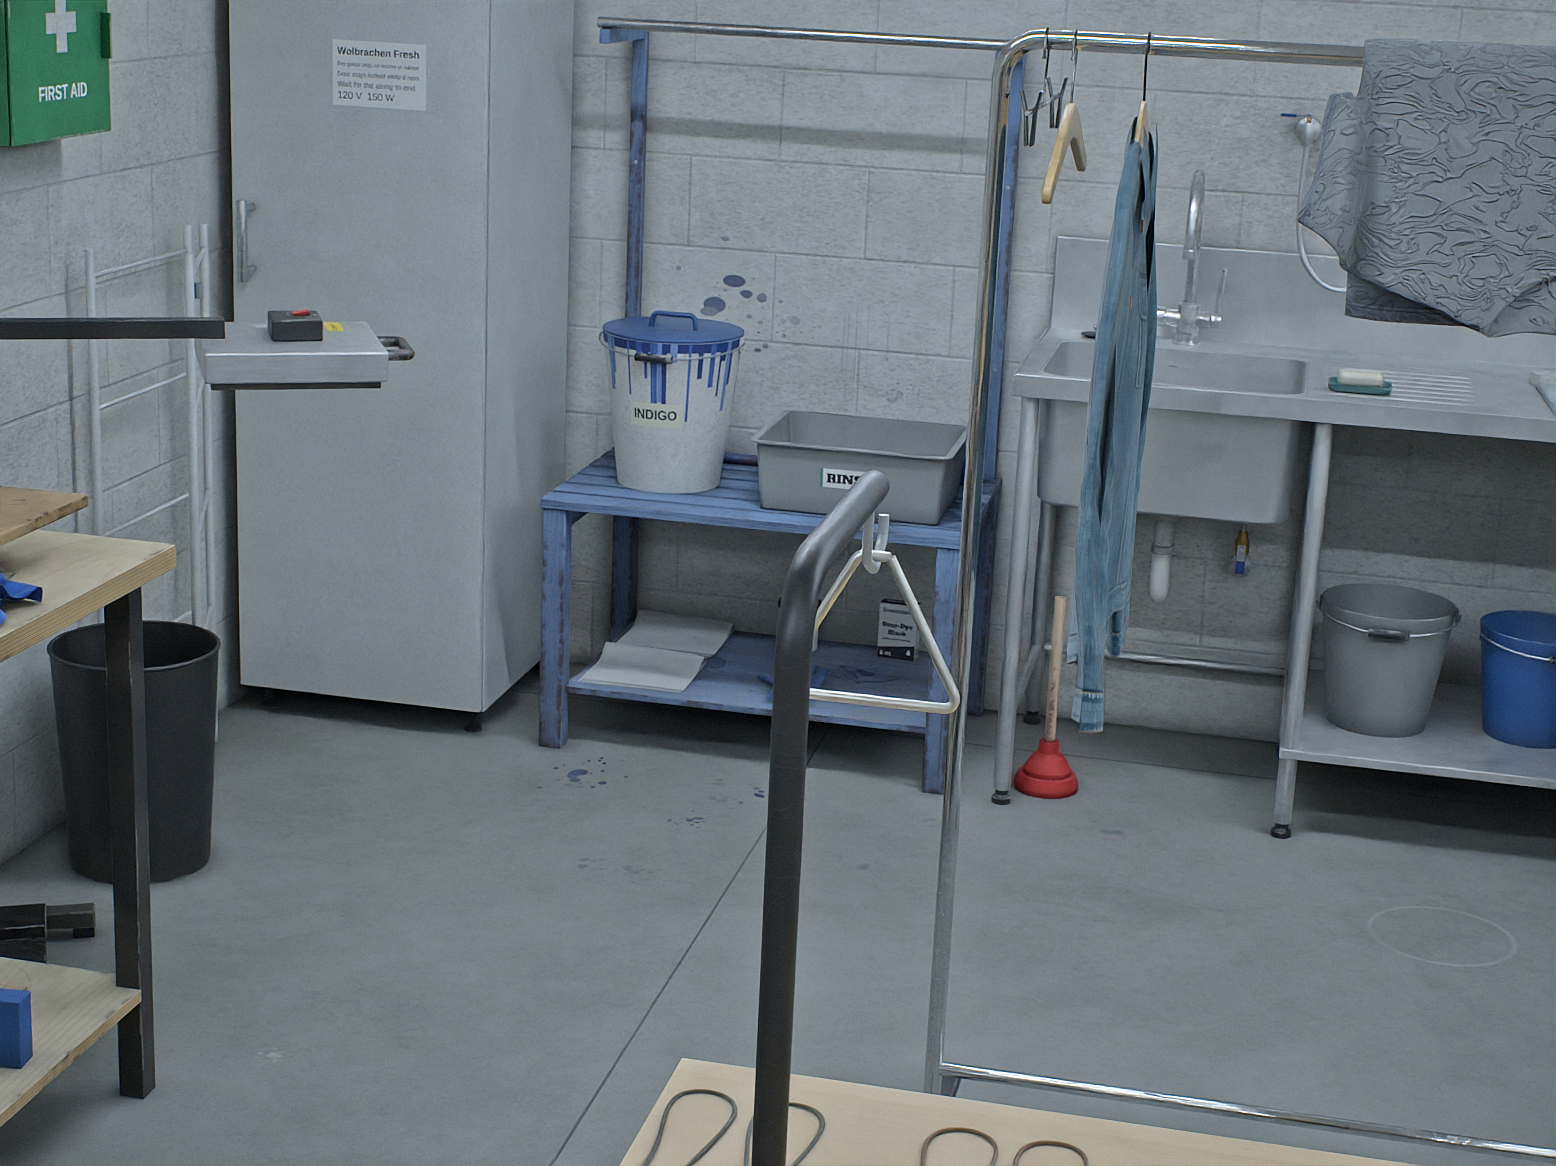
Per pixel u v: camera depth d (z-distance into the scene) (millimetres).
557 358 5456
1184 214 5165
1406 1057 3926
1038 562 5367
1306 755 4788
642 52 5297
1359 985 4186
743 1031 3910
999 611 5483
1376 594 5049
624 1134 3566
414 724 5274
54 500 3287
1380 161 2925
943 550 4864
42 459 4427
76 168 4440
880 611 5420
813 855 4648
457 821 4736
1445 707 5102
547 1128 3573
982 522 5200
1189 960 4255
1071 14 5111
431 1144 3513
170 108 4780
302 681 5243
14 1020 3283
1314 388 4716
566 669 5148
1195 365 5083
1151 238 3251
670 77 5335
